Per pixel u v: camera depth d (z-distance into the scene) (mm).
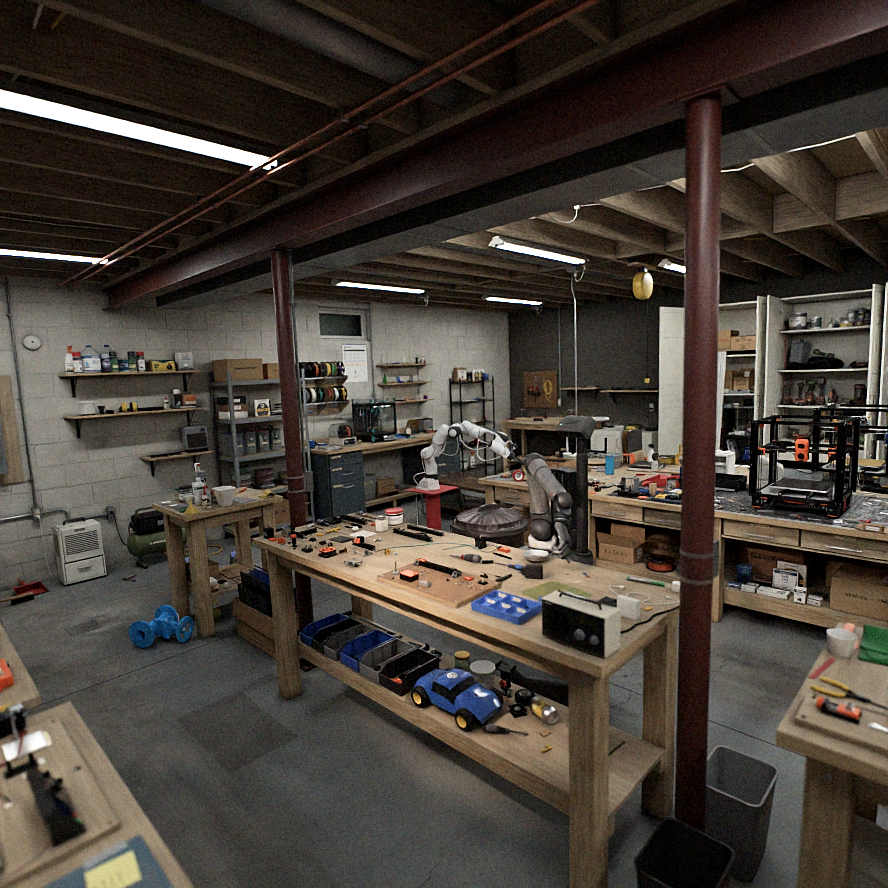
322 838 2077
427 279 5609
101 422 5230
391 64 1761
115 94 1776
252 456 5857
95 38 1725
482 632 1846
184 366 5591
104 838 1039
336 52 1657
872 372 5305
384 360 7608
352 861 1972
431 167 2218
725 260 5762
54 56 1653
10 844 1014
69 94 2022
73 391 5046
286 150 2195
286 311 3081
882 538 2964
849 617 3226
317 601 4309
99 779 1199
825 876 1250
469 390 8869
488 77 1827
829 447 3578
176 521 3849
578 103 1757
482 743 2126
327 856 1997
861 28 1256
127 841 1028
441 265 5125
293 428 3160
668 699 2038
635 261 5214
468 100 1996
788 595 3504
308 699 2994
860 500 3659
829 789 1225
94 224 3501
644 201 3530
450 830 2093
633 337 7976
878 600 3146
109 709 2961
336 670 2776
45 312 4862
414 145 2184
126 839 1036
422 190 2183
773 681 2973
